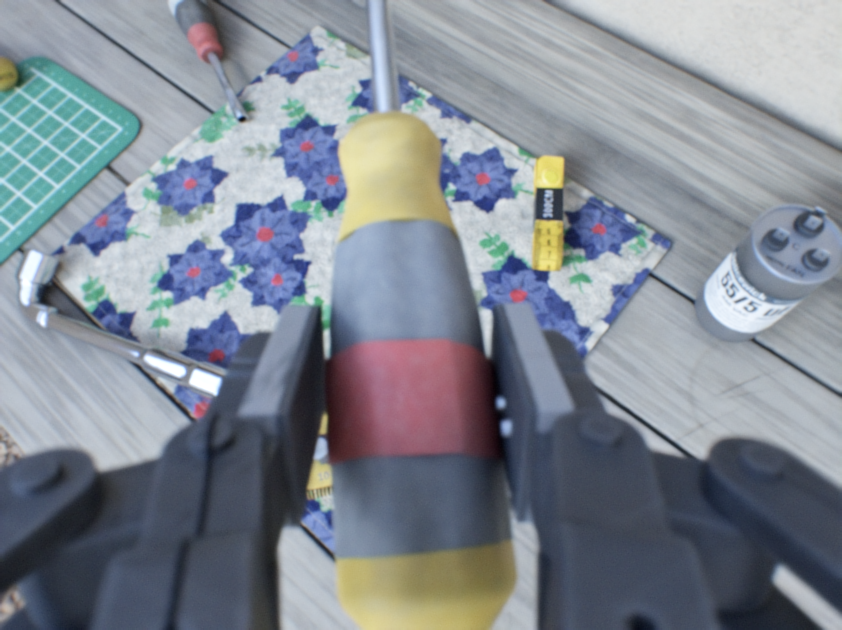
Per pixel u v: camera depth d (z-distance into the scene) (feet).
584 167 1.601
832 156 1.221
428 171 0.396
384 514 0.294
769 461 0.227
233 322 1.474
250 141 1.698
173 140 1.737
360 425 0.312
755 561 0.228
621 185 1.571
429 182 0.389
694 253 1.478
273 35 1.892
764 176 1.335
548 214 1.454
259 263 1.536
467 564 0.289
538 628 0.236
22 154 1.743
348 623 1.204
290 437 0.271
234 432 0.245
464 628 0.289
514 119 1.681
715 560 0.233
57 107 1.808
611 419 0.257
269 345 0.317
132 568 0.165
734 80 1.340
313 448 0.336
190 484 0.218
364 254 0.351
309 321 0.342
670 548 0.175
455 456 0.306
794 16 1.144
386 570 0.286
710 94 1.305
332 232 1.558
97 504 0.223
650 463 0.232
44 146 1.750
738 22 1.230
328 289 1.492
